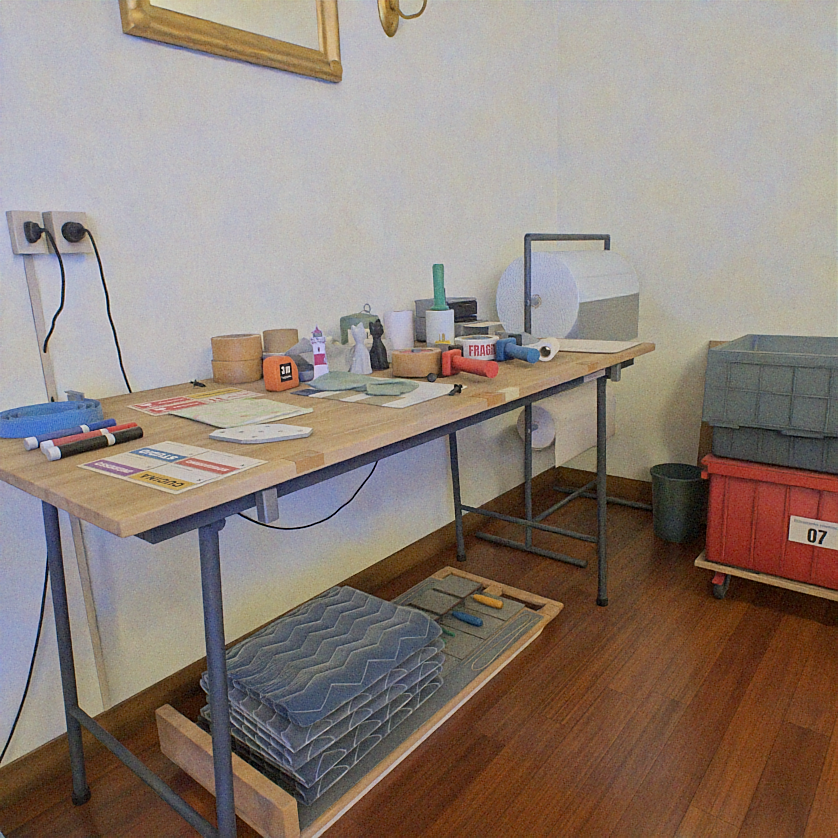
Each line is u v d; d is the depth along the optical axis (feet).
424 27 6.433
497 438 8.386
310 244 5.640
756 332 7.621
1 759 4.112
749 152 7.288
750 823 3.856
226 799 2.975
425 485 7.316
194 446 3.020
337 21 5.443
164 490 2.427
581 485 9.489
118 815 4.110
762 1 6.923
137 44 4.314
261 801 3.683
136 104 4.354
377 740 4.303
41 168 3.959
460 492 7.874
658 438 8.637
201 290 4.885
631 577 6.839
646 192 8.085
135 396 4.339
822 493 5.528
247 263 5.169
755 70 7.092
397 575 7.067
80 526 4.393
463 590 6.165
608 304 7.248
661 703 4.913
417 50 6.394
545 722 4.766
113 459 2.853
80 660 4.500
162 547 4.883
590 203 8.567
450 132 6.934
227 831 3.004
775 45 6.930
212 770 4.009
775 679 5.129
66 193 4.084
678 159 7.772
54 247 3.662
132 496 2.389
